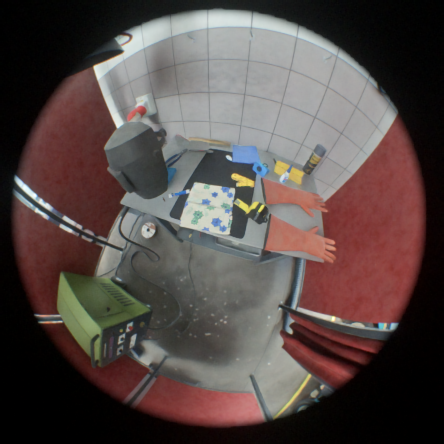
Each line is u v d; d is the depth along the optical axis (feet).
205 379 1.706
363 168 1.136
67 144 0.900
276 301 3.219
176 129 2.285
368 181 1.039
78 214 1.804
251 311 3.114
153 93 1.413
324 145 1.506
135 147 0.832
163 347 2.335
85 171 1.730
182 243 4.127
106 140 1.994
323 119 1.106
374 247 0.807
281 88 1.004
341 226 1.781
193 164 1.881
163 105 1.707
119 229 1.807
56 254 1.060
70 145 0.995
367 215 1.074
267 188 1.558
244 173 1.775
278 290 3.392
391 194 0.512
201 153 2.026
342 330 0.685
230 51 0.621
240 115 1.713
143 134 0.808
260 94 1.233
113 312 1.449
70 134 0.852
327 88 0.599
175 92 1.429
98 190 2.358
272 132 1.814
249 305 3.213
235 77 1.059
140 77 0.990
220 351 2.417
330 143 1.395
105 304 1.500
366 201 1.114
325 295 1.585
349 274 1.201
